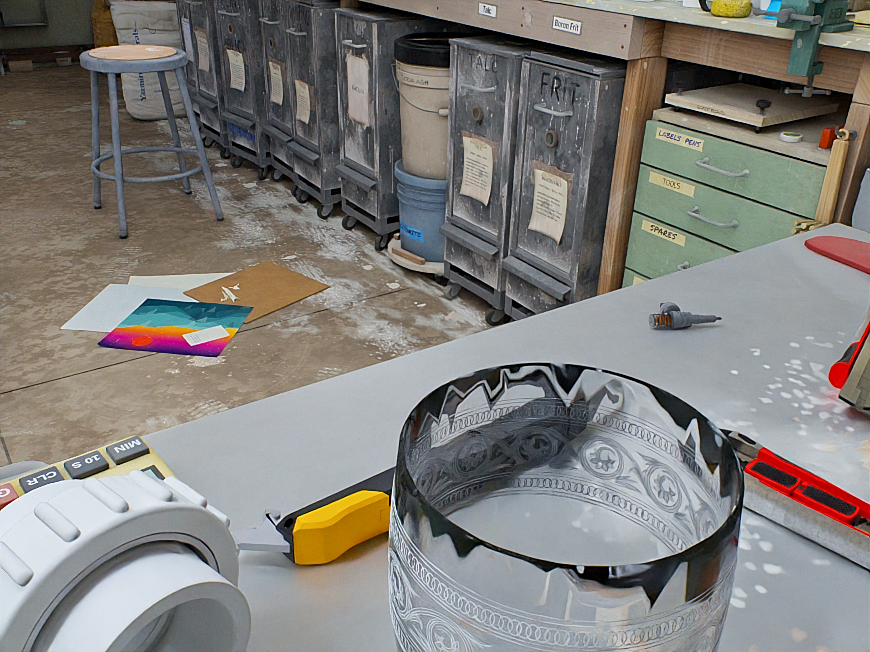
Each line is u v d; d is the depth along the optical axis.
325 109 2.945
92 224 3.059
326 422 0.449
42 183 3.461
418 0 2.322
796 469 0.393
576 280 2.029
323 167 3.036
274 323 2.398
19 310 2.431
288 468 0.413
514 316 2.296
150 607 0.233
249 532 0.351
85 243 2.895
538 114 2.008
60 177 3.537
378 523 0.366
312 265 2.768
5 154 3.812
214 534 0.277
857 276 0.639
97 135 3.058
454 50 2.211
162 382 2.094
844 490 0.407
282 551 0.347
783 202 1.595
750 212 1.663
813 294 0.609
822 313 0.581
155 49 2.936
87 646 0.228
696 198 1.766
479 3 2.101
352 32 2.672
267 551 0.347
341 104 2.846
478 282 2.498
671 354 0.524
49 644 0.235
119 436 1.885
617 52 1.758
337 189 3.482
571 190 1.974
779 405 0.474
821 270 0.648
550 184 2.032
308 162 3.127
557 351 0.525
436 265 2.617
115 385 2.077
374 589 0.343
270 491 0.397
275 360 2.202
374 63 2.589
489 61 2.114
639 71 1.773
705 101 1.744
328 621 0.327
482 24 2.112
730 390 0.487
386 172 2.755
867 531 0.364
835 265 0.658
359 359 2.216
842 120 1.763
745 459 0.407
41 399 2.015
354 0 2.758
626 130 1.842
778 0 1.499
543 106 1.976
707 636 0.157
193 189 3.440
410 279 2.683
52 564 0.232
